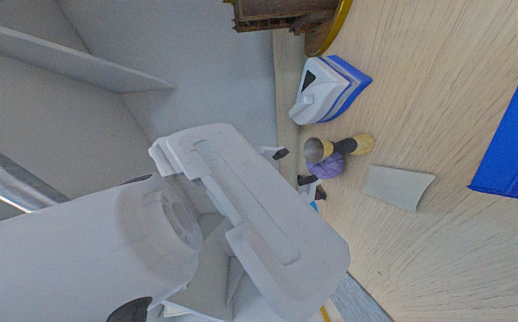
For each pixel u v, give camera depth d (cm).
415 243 14.2
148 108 29.4
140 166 28.2
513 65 7.3
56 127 16.5
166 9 21.5
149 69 25.6
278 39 23.8
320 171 25.4
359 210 20.8
